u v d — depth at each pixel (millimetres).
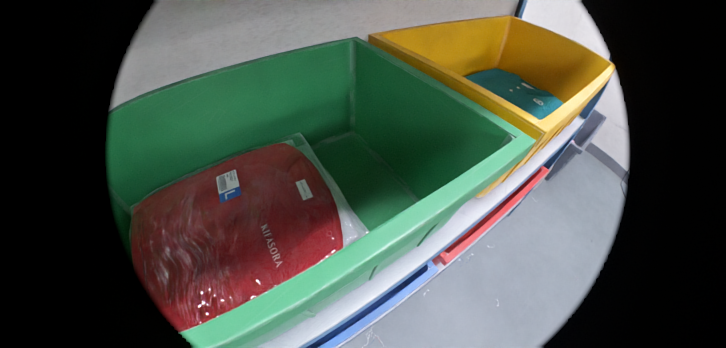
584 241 994
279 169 395
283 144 445
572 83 627
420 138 392
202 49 343
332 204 362
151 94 314
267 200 350
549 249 981
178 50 322
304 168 408
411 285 547
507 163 223
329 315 312
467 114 298
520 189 937
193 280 263
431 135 367
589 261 915
